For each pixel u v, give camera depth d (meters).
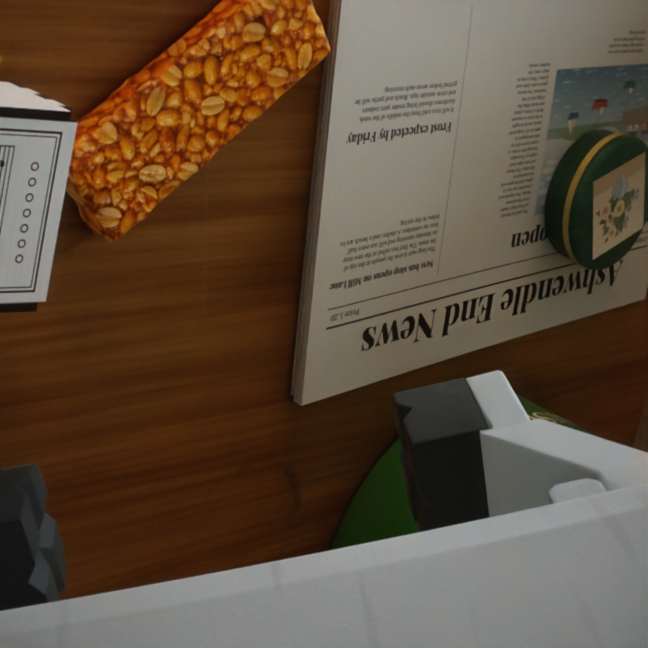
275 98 0.472
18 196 0.379
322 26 0.475
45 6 0.407
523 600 0.100
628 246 0.653
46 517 0.163
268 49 0.461
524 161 0.603
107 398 0.490
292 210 0.520
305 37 0.470
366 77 0.511
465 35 0.543
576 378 0.723
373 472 0.618
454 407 0.152
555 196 0.620
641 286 0.720
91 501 0.504
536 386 0.697
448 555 0.108
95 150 0.426
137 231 0.470
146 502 0.525
